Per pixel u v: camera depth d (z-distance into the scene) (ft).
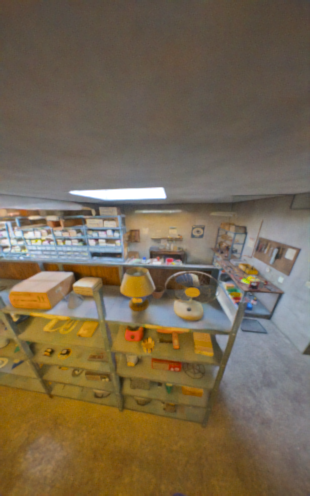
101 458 3.925
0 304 3.459
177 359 3.281
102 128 1.379
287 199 7.876
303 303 6.705
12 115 1.179
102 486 3.524
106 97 1.007
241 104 1.091
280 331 7.940
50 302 3.402
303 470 3.704
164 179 3.631
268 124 1.351
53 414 4.793
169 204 15.685
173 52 0.727
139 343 3.654
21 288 3.430
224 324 2.915
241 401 5.056
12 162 2.270
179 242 17.273
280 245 8.159
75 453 4.012
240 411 4.805
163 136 1.542
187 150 1.907
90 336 3.840
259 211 10.314
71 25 0.617
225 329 2.793
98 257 13.707
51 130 1.402
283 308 7.843
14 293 3.331
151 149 1.862
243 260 12.236
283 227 8.073
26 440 4.253
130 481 3.585
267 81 0.898
